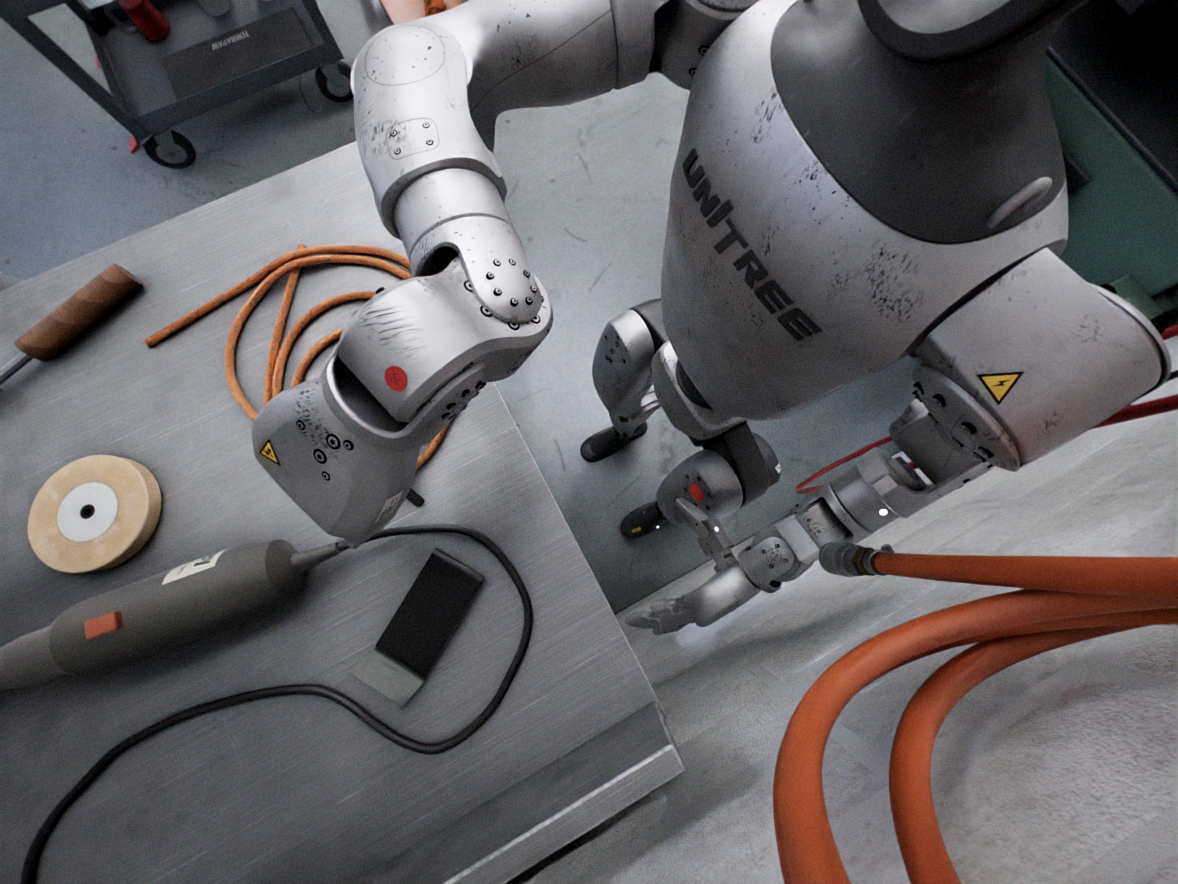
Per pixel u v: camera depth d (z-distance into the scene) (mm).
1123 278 969
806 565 471
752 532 1289
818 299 252
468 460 439
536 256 1474
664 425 1355
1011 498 553
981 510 565
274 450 247
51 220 1497
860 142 216
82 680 397
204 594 357
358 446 226
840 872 123
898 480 409
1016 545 437
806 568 479
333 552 388
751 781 313
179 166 1522
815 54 225
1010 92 193
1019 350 212
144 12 1397
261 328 468
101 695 394
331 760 384
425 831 373
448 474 436
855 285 235
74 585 413
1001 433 223
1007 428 221
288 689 389
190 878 366
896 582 496
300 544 422
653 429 1352
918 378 257
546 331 241
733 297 302
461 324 202
